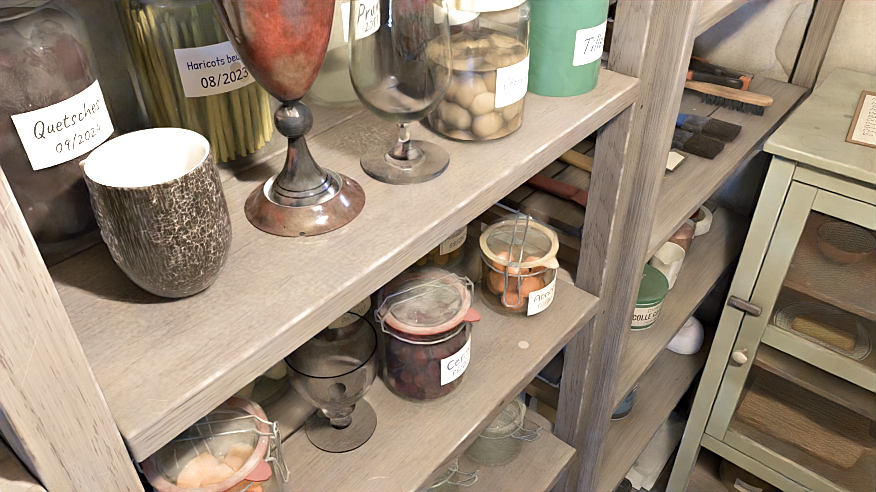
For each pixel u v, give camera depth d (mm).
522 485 1101
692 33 802
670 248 1467
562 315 930
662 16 750
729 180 1724
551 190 1138
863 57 1412
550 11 678
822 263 1273
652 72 790
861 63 1419
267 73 478
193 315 468
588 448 1262
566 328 910
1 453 383
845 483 1535
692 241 1604
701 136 1268
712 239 1609
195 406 422
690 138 1260
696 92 1448
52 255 522
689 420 1647
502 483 1104
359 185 592
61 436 360
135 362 434
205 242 450
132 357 438
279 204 549
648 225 959
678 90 841
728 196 1744
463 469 1125
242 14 443
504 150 641
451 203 572
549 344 887
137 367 431
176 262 444
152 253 436
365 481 732
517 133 667
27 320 321
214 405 434
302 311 470
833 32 1425
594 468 1279
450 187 592
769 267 1331
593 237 916
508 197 1142
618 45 764
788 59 1504
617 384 1167
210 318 465
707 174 1191
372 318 929
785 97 1423
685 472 1739
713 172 1196
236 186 596
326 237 536
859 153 1162
